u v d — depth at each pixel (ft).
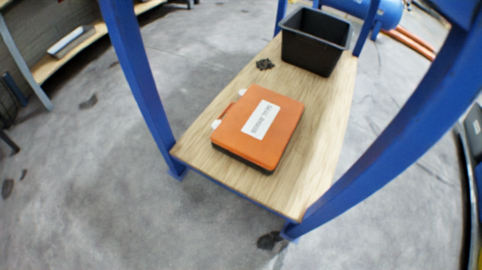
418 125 0.557
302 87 2.830
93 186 2.633
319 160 2.158
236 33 5.142
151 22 5.785
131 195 2.602
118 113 3.454
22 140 3.058
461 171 2.783
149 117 1.767
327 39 3.497
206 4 6.636
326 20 3.239
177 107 3.529
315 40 2.484
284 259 2.193
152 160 2.927
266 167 1.932
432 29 9.958
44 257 1.875
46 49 3.852
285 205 1.877
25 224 2.088
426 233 2.178
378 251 2.148
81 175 2.719
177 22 5.654
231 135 2.081
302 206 1.869
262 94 2.430
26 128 3.255
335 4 5.565
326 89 2.836
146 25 5.663
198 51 4.579
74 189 2.574
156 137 2.064
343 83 2.951
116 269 2.009
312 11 3.254
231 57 4.430
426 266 1.863
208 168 2.087
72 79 4.168
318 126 2.428
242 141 2.043
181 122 3.339
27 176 2.595
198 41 4.870
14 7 2.197
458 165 2.877
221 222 2.457
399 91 4.120
